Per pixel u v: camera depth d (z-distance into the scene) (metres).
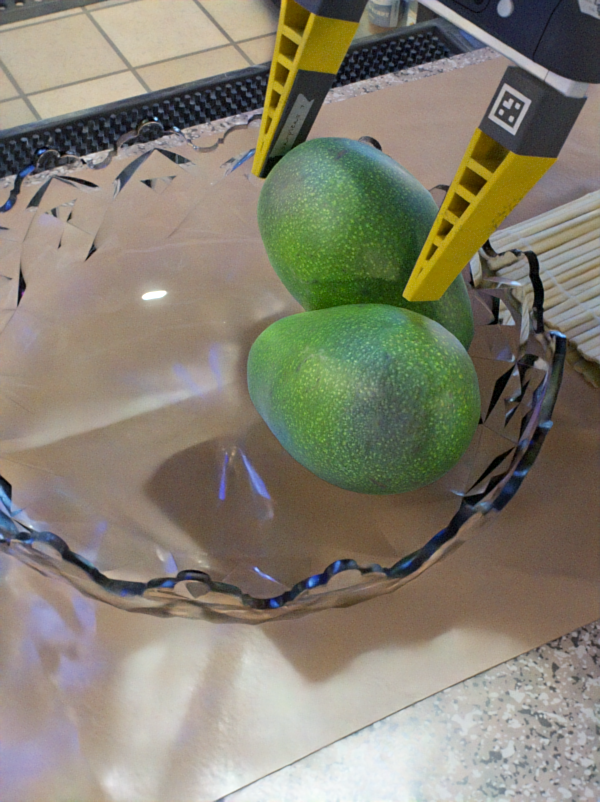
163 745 0.449
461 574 0.502
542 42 0.447
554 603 0.496
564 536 0.516
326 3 0.515
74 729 0.451
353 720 0.459
